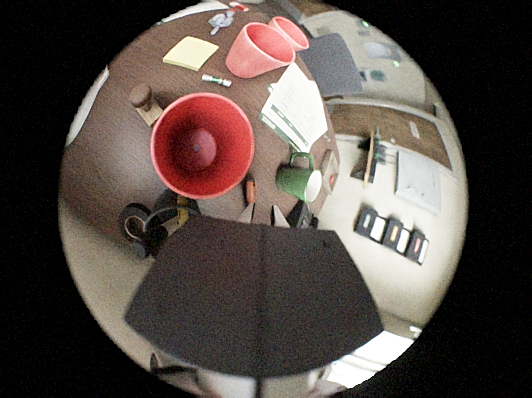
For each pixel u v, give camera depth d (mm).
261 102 198
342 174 890
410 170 391
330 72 329
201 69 99
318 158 413
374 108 783
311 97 279
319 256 59
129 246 118
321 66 316
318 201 536
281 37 65
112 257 65
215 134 158
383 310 241
